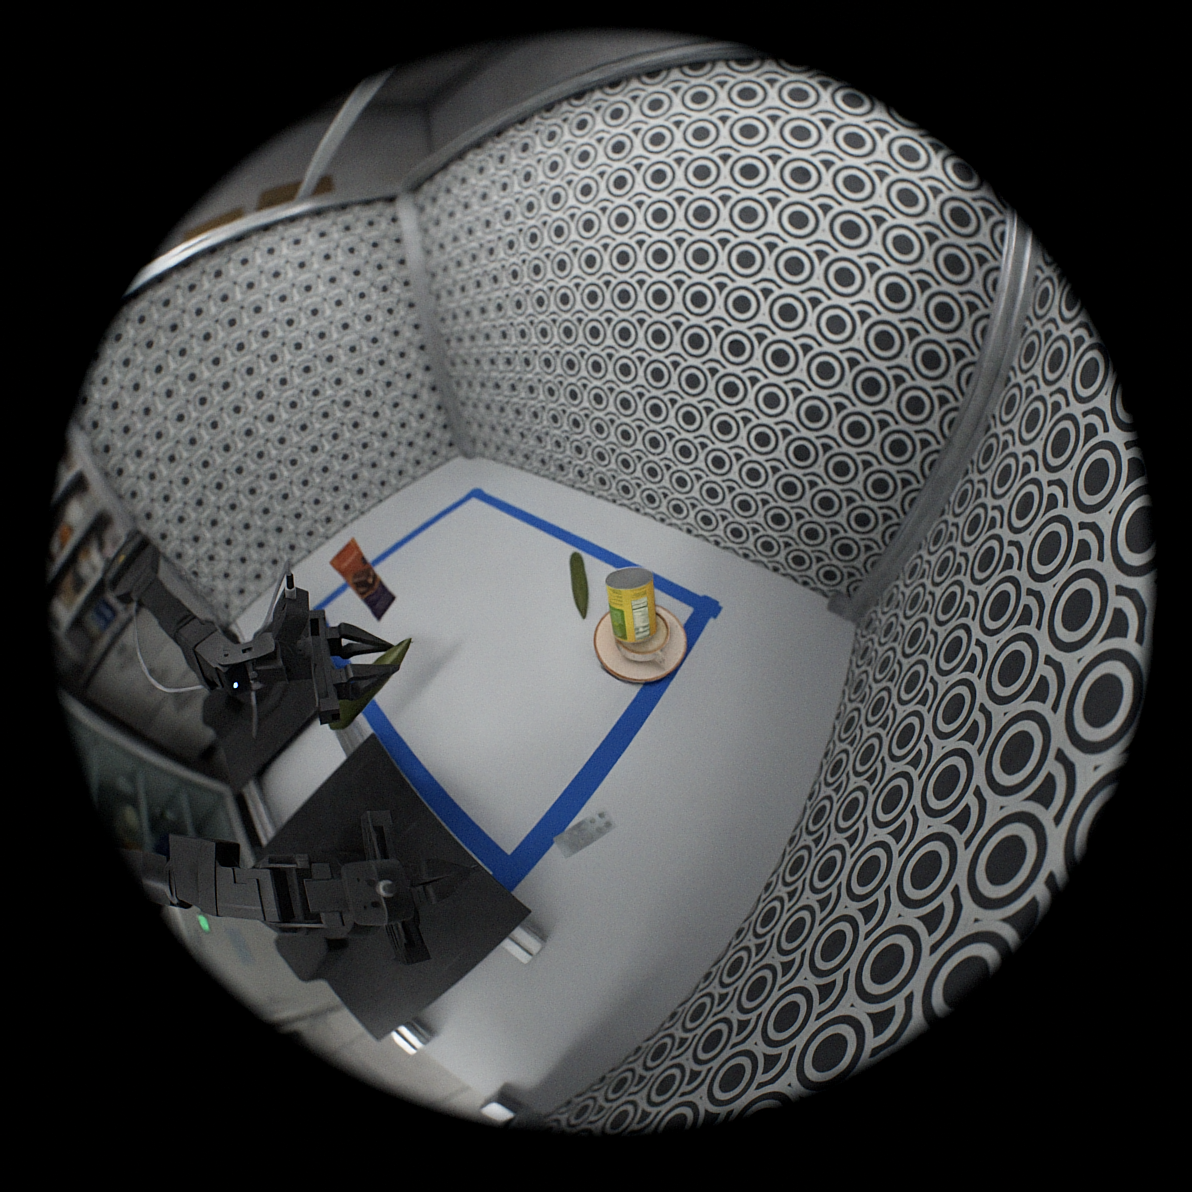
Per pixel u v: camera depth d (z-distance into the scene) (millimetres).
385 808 364
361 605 693
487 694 544
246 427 524
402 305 711
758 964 184
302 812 334
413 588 723
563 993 225
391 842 212
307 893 118
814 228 239
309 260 408
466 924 265
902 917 97
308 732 473
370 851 198
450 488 1022
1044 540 120
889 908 115
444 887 208
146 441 273
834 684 511
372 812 221
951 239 121
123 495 252
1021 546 152
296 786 396
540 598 686
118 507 236
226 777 909
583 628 631
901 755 237
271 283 367
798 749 444
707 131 184
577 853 371
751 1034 94
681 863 353
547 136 266
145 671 151
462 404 1022
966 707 172
